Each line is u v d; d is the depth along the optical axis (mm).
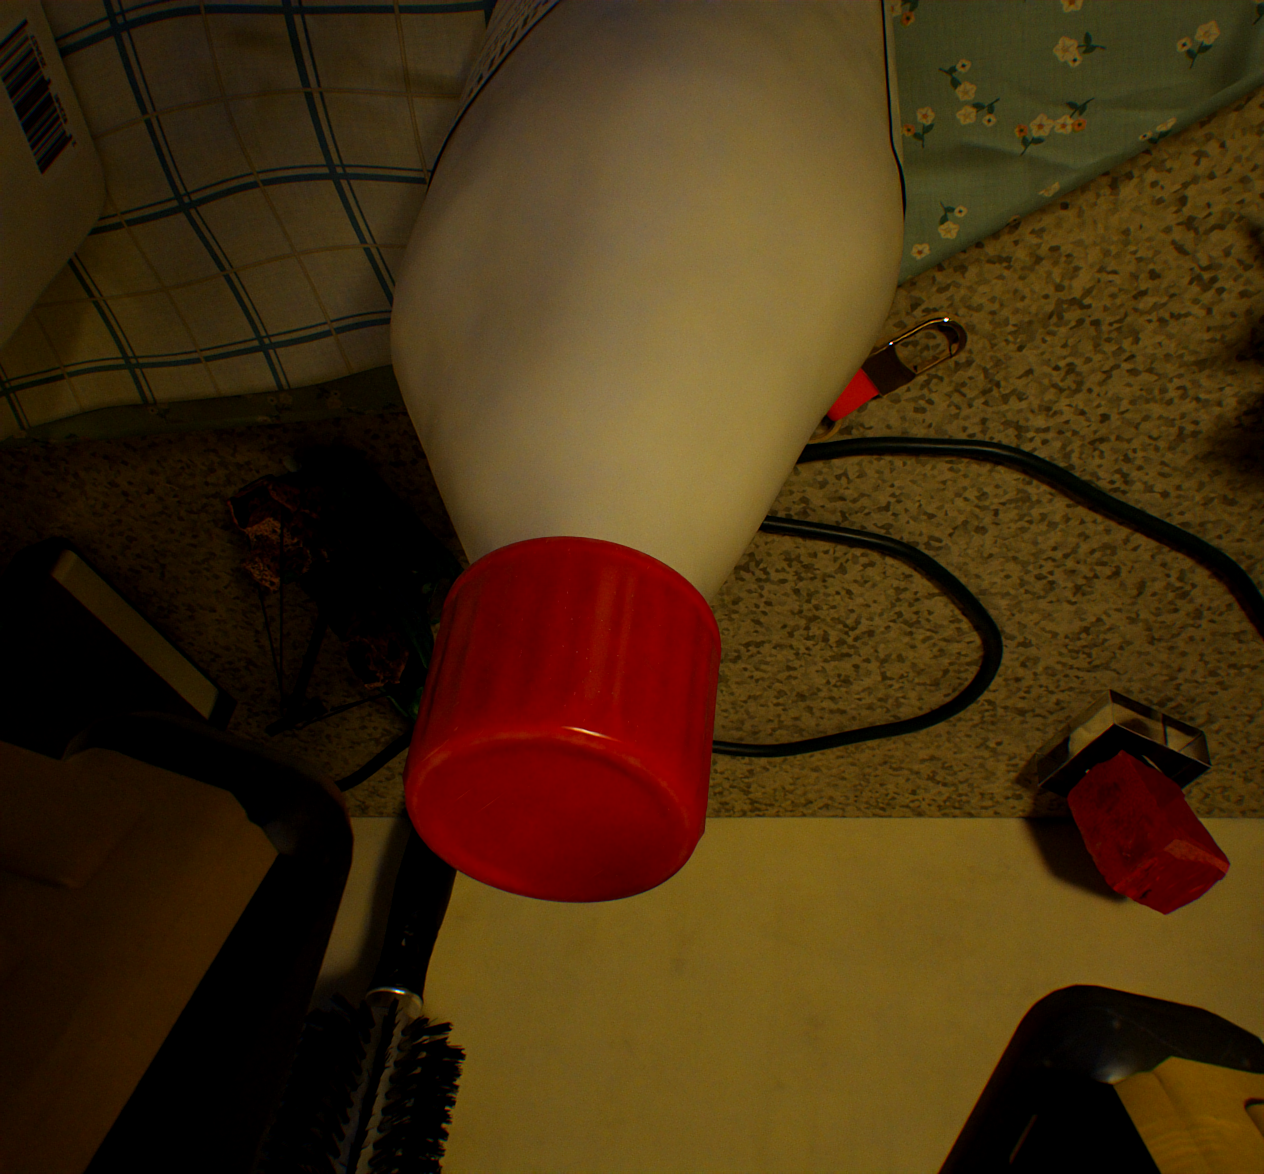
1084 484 513
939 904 637
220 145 403
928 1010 601
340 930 682
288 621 627
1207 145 423
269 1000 55
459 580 171
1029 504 527
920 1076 581
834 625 585
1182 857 553
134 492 583
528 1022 630
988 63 362
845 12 234
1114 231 446
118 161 413
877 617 579
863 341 210
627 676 154
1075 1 348
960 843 657
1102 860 582
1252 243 443
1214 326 465
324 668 647
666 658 159
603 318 183
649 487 176
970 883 641
